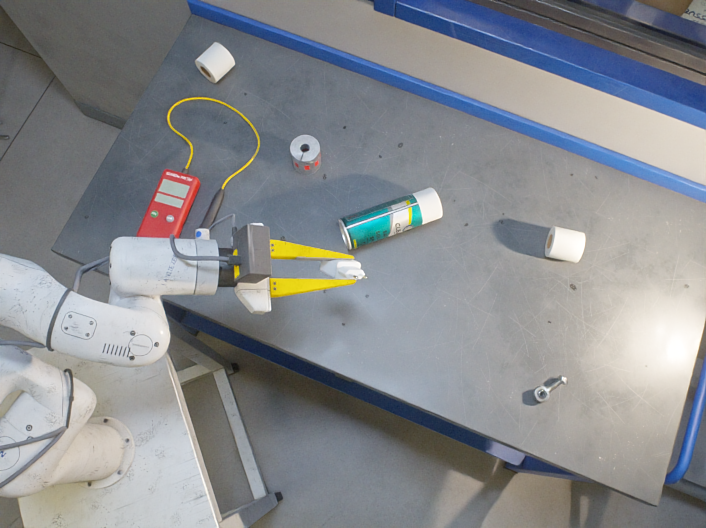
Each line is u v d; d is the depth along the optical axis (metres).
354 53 1.211
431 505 1.830
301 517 1.817
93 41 1.628
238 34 1.273
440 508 1.828
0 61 2.271
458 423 1.048
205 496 1.038
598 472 1.025
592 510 1.829
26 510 1.028
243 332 1.090
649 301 1.113
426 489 1.844
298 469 1.857
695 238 1.150
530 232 1.150
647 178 1.174
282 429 1.891
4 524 1.801
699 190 1.141
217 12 1.244
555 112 1.127
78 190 2.119
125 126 1.208
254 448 1.874
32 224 2.081
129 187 1.169
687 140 1.048
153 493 1.038
